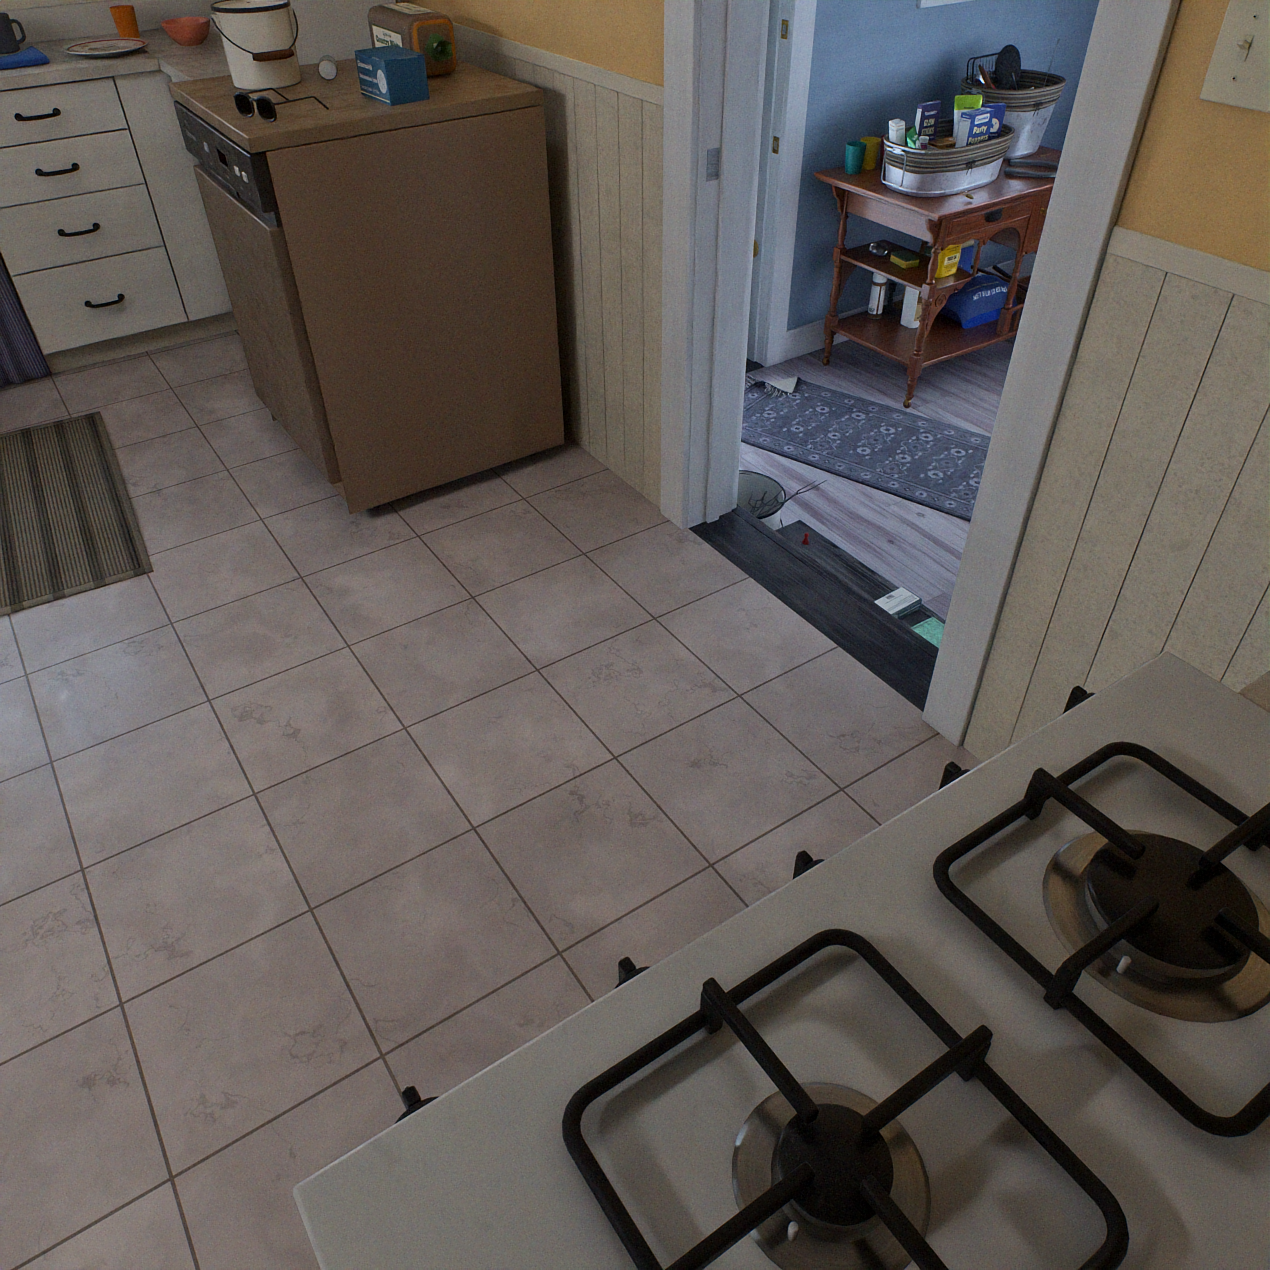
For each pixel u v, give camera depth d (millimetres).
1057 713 1691
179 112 2326
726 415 2378
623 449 2639
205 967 1588
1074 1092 547
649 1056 551
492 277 2382
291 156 1995
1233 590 1344
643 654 2150
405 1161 525
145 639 2217
